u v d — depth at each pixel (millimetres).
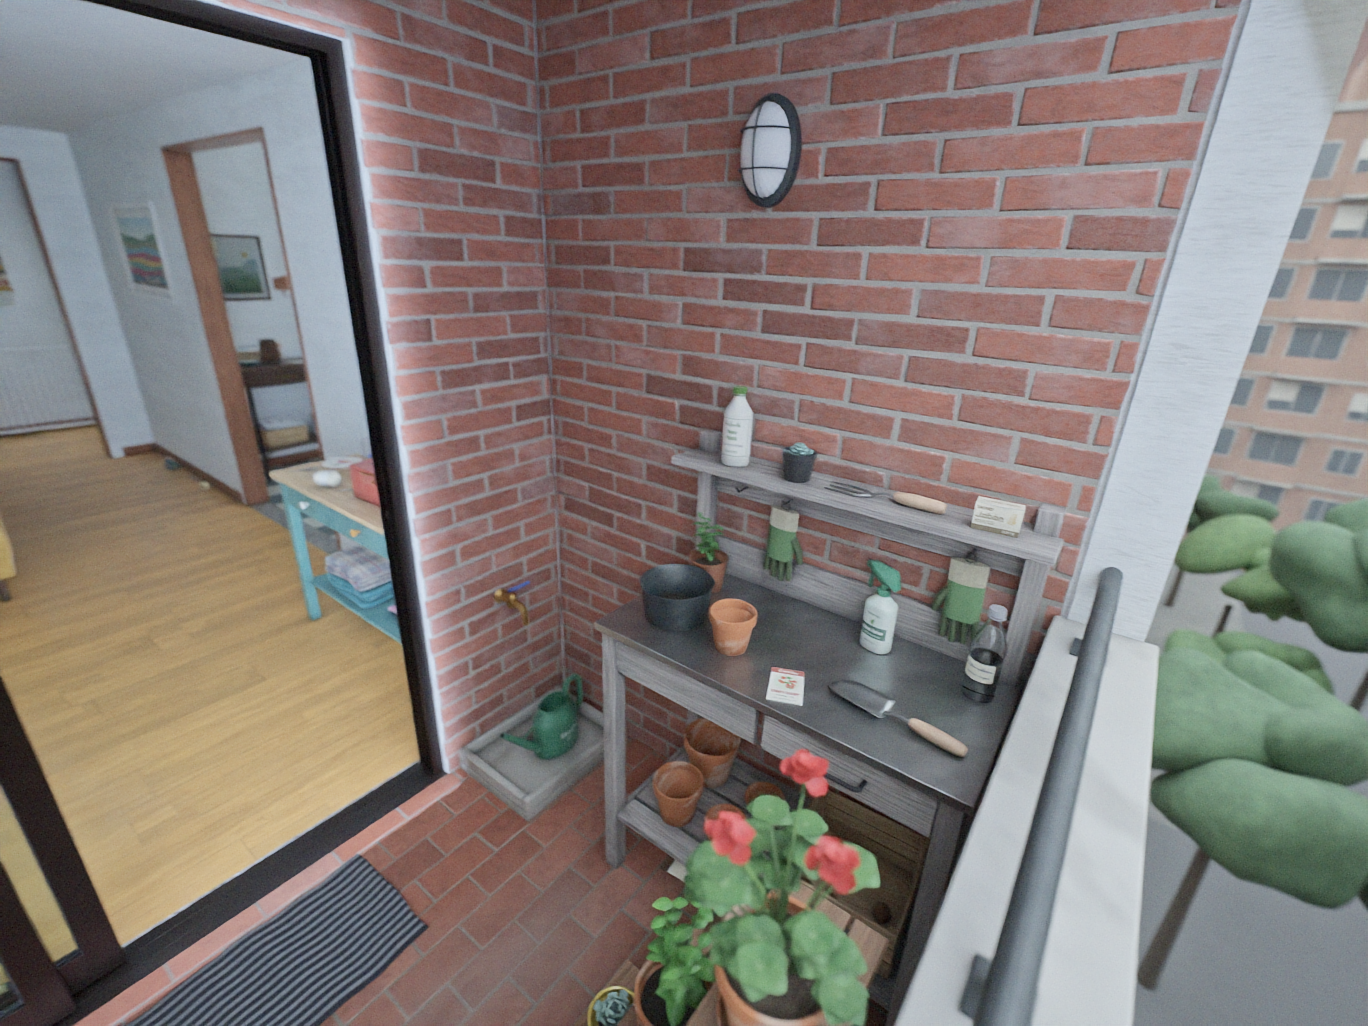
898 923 1383
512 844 1939
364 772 2183
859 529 1548
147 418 5297
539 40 1755
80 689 2529
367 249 1571
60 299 4707
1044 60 1106
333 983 1548
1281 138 960
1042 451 1278
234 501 4412
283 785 2118
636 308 1808
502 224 1826
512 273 1891
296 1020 1470
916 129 1254
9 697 1280
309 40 1369
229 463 4340
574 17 1669
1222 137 998
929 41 1201
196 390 4338
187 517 4129
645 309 1789
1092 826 832
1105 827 831
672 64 1535
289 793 2088
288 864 1845
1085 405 1211
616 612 1626
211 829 1950
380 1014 1497
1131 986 647
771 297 1546
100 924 1512
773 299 1544
